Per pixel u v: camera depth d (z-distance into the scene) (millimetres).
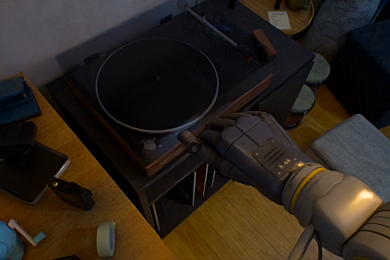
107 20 887
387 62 1389
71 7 789
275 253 1296
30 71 828
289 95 1045
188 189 1181
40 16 751
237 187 1437
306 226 304
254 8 1198
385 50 1425
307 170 318
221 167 368
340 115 1683
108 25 901
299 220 312
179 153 748
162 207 1166
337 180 301
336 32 1660
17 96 711
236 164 352
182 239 1305
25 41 766
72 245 576
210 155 377
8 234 509
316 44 1762
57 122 709
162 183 891
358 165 1232
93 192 629
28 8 721
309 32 1801
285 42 1001
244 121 368
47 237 581
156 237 590
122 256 570
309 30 1808
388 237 254
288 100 1079
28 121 662
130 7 913
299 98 1489
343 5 1556
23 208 607
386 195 1173
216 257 1275
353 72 1558
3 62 764
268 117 377
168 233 1222
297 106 1463
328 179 302
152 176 738
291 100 1108
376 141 1296
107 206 616
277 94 941
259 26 1034
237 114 398
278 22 1162
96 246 577
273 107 1006
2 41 731
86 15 832
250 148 349
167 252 577
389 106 1426
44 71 856
